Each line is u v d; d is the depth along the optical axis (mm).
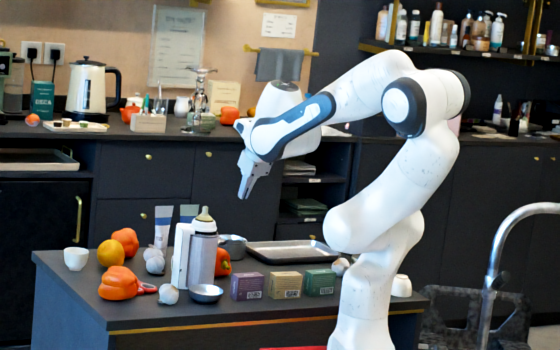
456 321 5344
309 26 5117
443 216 5110
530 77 5788
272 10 5008
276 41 5051
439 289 4362
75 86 4395
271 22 5014
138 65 4757
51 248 4231
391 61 2385
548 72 5839
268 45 5036
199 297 2704
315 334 3148
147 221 4397
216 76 4944
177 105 4769
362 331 2522
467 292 4369
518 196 5303
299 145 2605
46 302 2925
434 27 5216
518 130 5381
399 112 2293
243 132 2752
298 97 2652
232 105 4848
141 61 4759
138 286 2669
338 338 2549
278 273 2835
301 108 2501
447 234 5144
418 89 2289
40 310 2967
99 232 4309
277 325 3080
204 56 4896
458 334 4398
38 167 4163
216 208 4533
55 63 4554
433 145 2331
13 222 4137
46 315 2925
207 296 2700
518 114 5634
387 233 2490
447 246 5159
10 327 4219
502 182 5237
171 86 4829
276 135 2546
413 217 2542
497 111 5611
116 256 2889
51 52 4536
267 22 5005
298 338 3123
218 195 4525
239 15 4935
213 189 4508
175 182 4420
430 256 5123
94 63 4397
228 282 2918
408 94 2281
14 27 4469
